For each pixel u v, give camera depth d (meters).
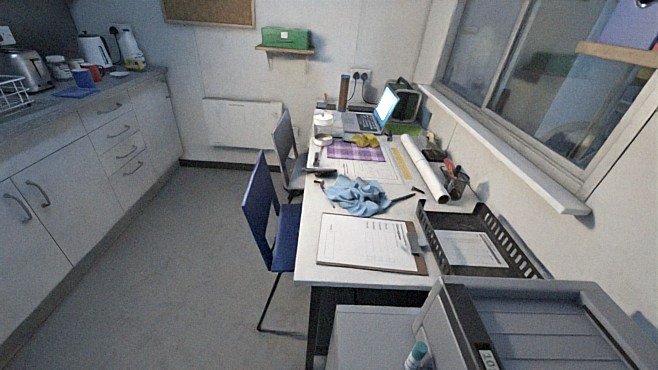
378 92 2.083
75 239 1.325
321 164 1.234
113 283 1.432
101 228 1.491
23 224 1.073
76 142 1.298
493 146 0.928
